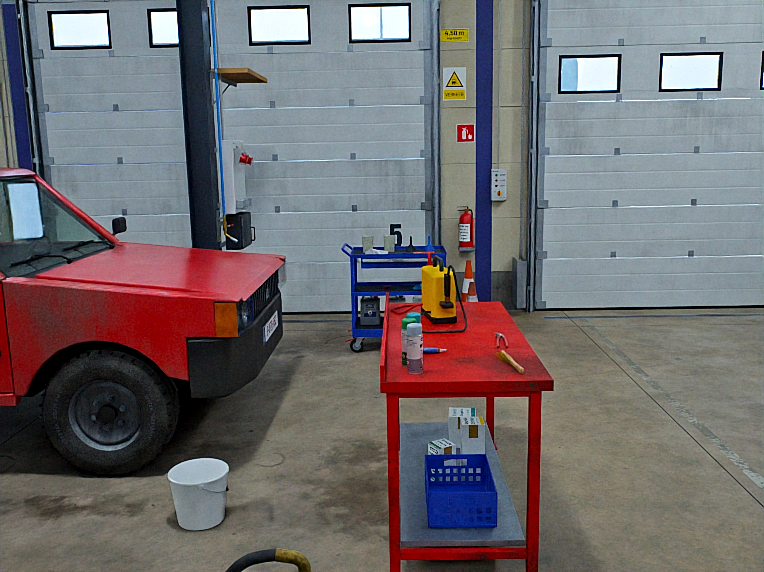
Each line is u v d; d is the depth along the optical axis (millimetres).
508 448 4386
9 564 3235
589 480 3944
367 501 3755
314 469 4147
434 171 7828
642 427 4674
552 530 3435
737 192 7799
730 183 7784
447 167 7869
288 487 3929
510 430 4666
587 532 3411
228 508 3709
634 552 3235
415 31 7565
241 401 5312
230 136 7790
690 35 7523
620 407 5041
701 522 3482
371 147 7784
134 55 7659
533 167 7751
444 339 3463
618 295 8022
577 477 3982
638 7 7486
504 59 7658
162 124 7781
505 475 4024
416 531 3114
